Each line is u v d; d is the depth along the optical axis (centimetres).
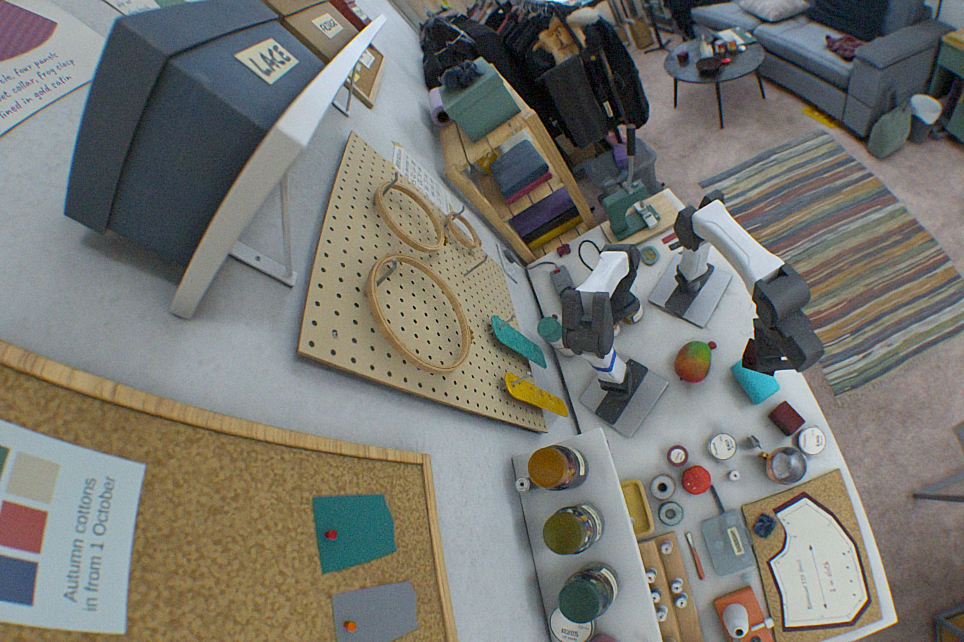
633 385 89.8
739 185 160.8
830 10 96.0
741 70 140.7
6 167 9.1
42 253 11.8
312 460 25.5
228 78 12.8
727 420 73.4
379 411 36.9
